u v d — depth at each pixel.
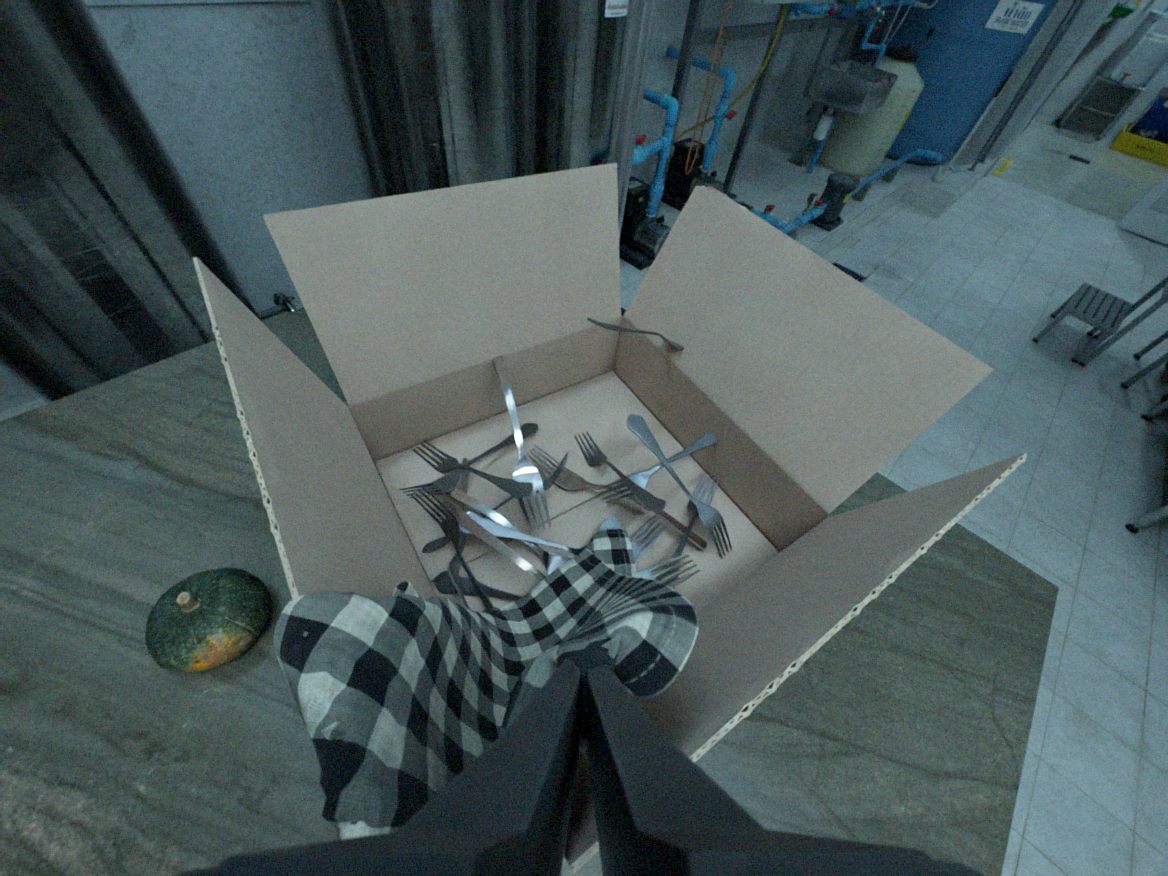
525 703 0.120
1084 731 1.199
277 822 0.295
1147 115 4.831
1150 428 2.020
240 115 1.220
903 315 0.335
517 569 0.410
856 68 2.612
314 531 0.196
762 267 0.405
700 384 0.459
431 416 0.464
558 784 0.078
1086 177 4.183
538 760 0.071
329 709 0.135
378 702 0.147
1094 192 3.945
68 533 0.389
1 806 0.285
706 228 0.439
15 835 0.278
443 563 0.406
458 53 0.868
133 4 0.987
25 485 0.410
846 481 0.373
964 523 1.573
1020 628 0.440
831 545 0.293
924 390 0.331
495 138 1.028
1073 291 2.747
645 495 0.406
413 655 0.174
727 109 2.114
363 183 1.088
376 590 0.220
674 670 0.123
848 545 0.272
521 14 1.242
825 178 2.990
